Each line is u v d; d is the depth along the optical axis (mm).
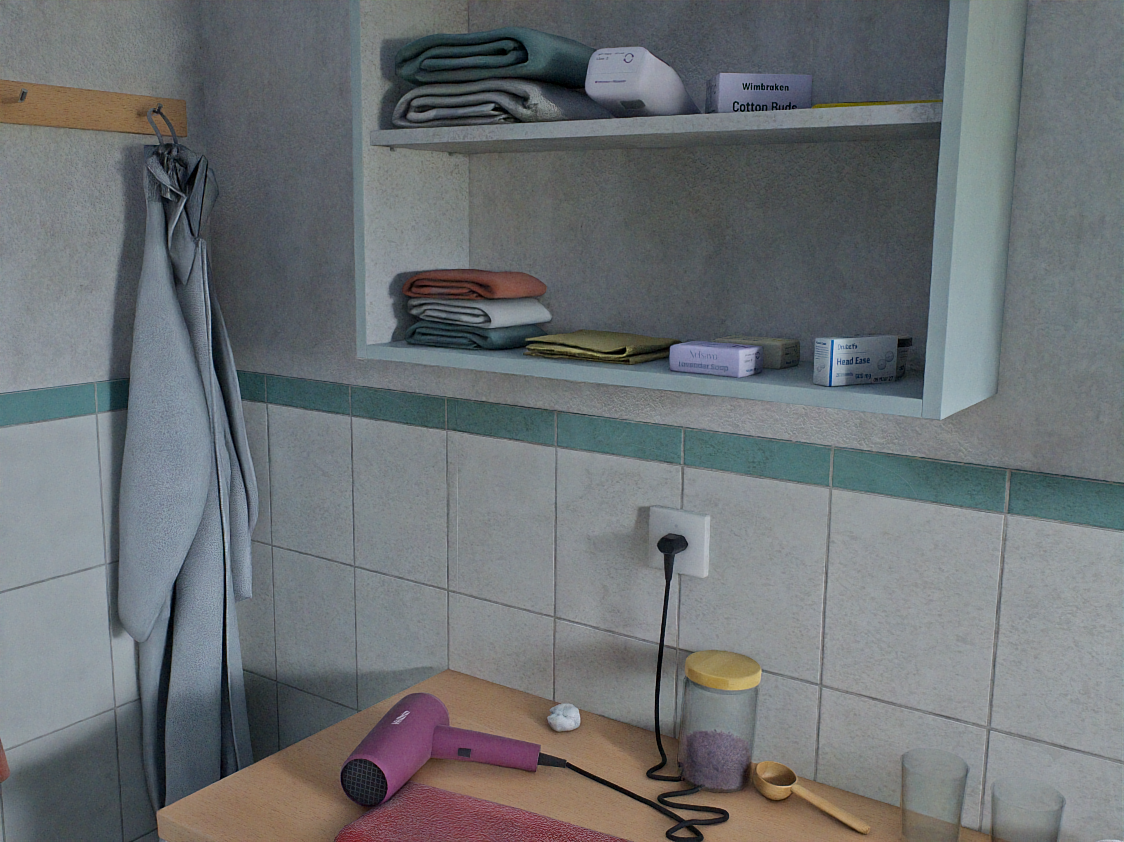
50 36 1654
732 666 1361
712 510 1423
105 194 1755
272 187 1820
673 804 1317
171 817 1289
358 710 1860
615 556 1519
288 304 1836
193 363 1734
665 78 1227
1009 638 1231
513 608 1636
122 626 1855
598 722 1544
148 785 1912
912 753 1313
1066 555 1185
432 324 1443
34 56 1638
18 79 1622
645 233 1433
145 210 1816
